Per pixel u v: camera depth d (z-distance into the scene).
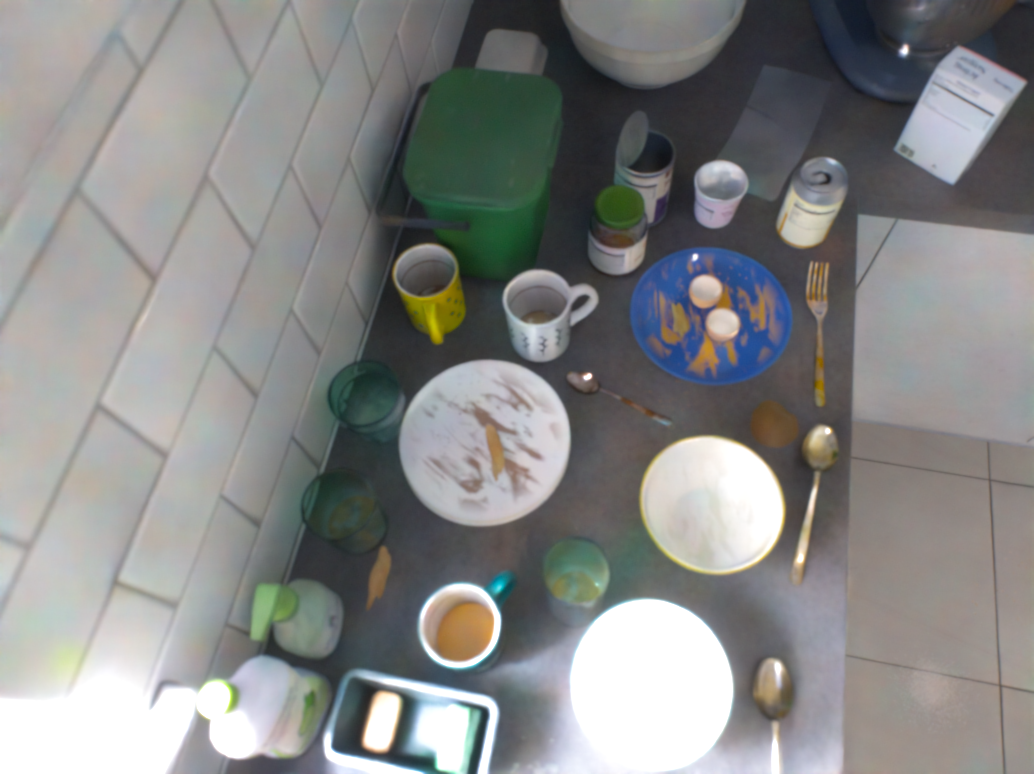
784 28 1.212
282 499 0.850
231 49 0.623
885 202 1.066
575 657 0.744
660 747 0.743
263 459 0.789
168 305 0.593
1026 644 1.648
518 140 0.895
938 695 1.616
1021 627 1.663
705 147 1.120
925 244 1.184
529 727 0.804
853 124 1.121
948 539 1.752
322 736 0.812
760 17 1.225
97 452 0.541
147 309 0.569
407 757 0.793
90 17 0.482
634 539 0.881
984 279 1.228
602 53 1.064
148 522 0.610
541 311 1.009
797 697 0.800
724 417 0.938
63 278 0.483
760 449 0.917
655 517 0.864
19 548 0.483
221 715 0.619
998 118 0.962
